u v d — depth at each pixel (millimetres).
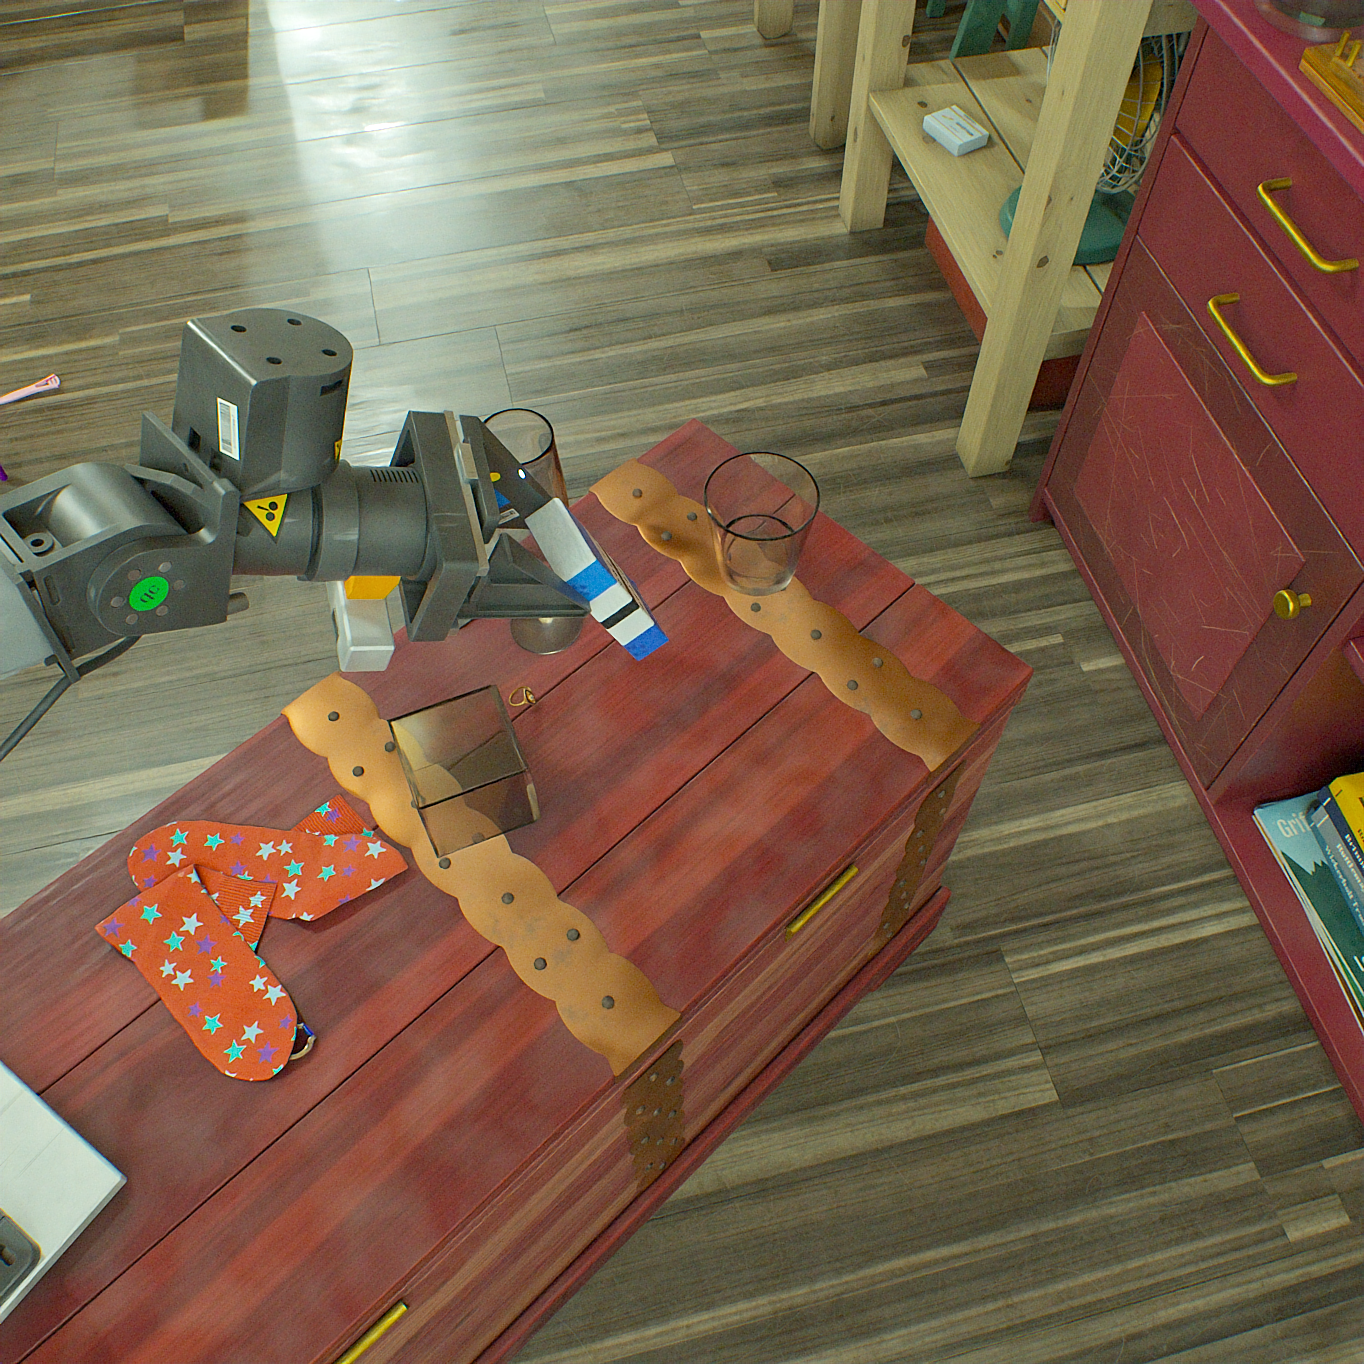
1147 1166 1261
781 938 905
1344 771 1415
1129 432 1406
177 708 1565
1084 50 1230
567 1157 847
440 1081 802
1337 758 1373
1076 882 1432
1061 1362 1165
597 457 1792
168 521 530
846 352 1907
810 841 893
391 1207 760
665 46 2369
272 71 2334
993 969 1376
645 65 2334
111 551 514
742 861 885
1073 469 1567
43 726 1551
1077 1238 1225
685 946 851
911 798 934
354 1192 765
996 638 1617
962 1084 1308
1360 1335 1173
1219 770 1371
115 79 2326
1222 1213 1236
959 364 1893
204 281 2006
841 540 1043
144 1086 800
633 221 2081
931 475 1771
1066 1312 1188
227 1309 729
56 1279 737
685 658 979
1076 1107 1294
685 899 870
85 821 1479
